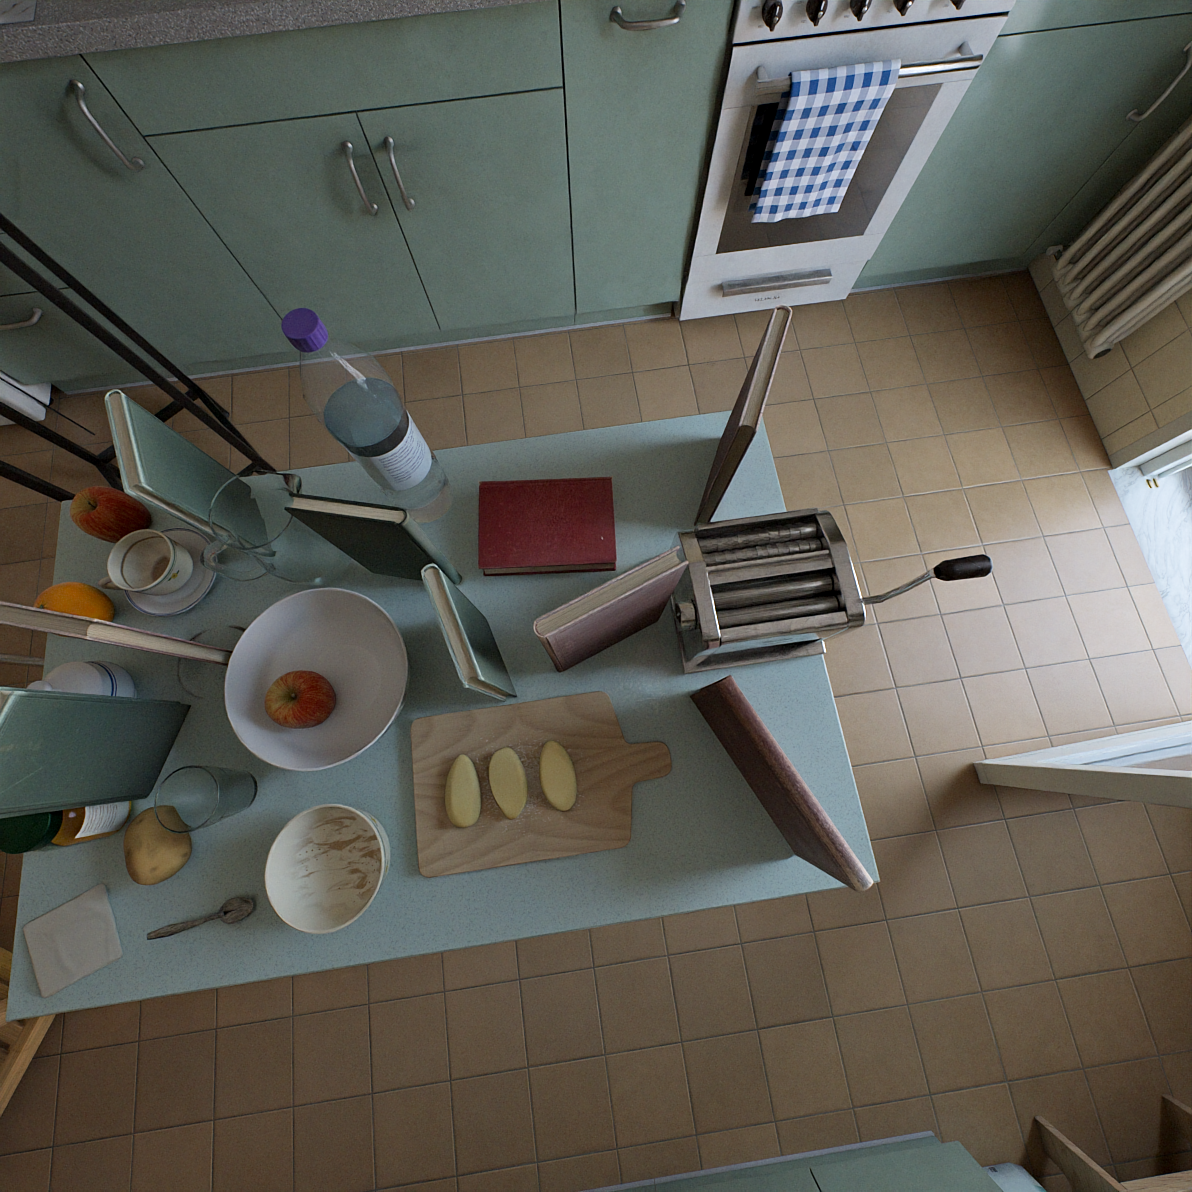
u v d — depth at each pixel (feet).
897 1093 3.998
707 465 2.453
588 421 5.419
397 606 2.303
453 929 1.994
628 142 3.798
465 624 1.651
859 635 4.853
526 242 4.435
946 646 4.820
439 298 4.847
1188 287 4.289
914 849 4.409
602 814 2.039
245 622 2.292
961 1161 3.433
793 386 5.495
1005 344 5.595
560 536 2.249
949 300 5.737
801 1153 3.911
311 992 4.198
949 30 3.378
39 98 3.100
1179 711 4.661
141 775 2.053
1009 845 4.410
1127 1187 3.323
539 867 2.044
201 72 3.093
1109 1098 3.978
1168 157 4.132
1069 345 5.492
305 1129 3.979
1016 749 4.596
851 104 3.497
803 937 4.259
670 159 3.955
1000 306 5.712
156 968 1.972
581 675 2.222
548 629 1.473
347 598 2.118
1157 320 4.679
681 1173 3.892
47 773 1.694
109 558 2.140
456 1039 4.111
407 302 4.838
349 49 3.090
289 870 1.947
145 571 2.276
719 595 1.874
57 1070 4.086
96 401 5.532
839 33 3.356
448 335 5.539
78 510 2.189
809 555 1.877
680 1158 3.914
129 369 5.116
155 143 3.394
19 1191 3.903
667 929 4.282
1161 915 4.273
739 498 2.411
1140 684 4.721
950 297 5.746
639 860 2.046
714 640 1.805
